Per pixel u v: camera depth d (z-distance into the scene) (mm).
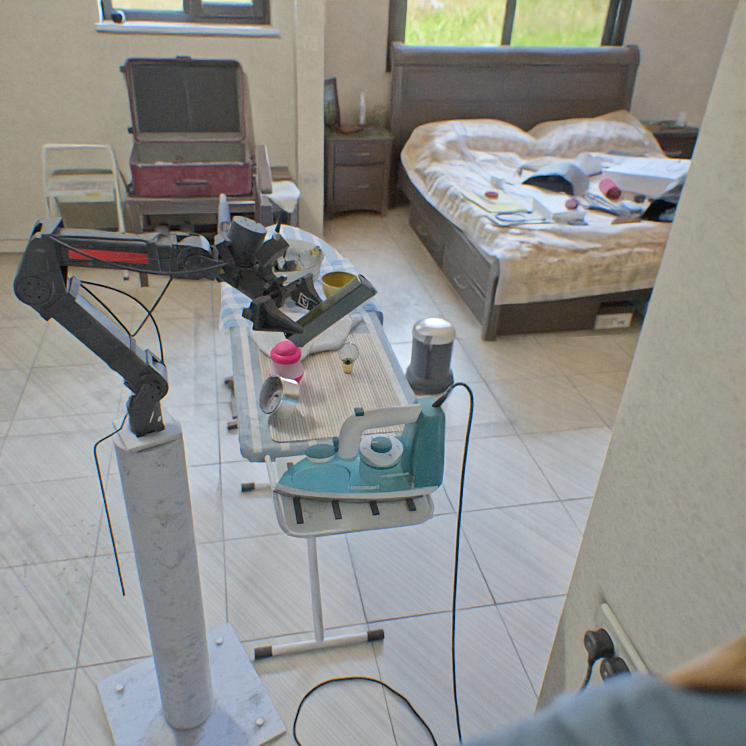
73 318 1168
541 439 2868
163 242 1160
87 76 3836
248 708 1820
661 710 278
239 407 1428
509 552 2332
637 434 884
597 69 5031
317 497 1211
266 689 1881
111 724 1772
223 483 2563
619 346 3559
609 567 977
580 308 3617
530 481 2642
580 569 1060
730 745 290
